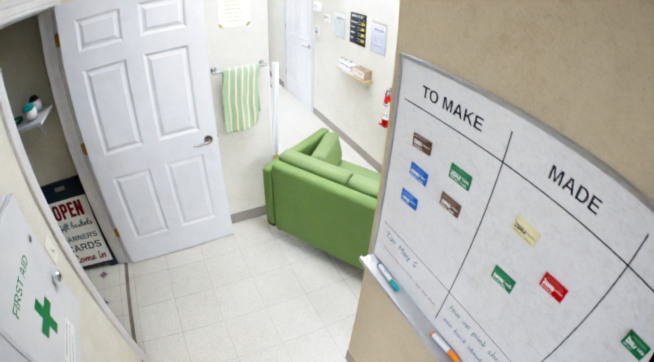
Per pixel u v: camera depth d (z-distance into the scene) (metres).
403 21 0.823
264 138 2.632
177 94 1.991
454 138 0.760
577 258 0.486
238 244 2.718
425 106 0.827
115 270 2.382
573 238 0.493
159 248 2.510
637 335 0.332
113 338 1.374
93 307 1.273
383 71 3.080
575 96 0.448
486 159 0.681
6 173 0.764
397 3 2.603
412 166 0.913
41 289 0.629
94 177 2.003
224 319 2.121
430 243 0.935
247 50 2.199
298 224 2.498
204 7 1.908
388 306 1.277
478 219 0.739
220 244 2.710
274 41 5.548
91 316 1.204
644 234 0.340
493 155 0.658
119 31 1.609
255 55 2.243
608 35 0.347
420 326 0.991
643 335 0.320
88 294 1.270
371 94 3.368
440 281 0.921
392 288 1.128
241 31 2.106
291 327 2.095
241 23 2.074
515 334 0.657
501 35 0.563
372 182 2.145
